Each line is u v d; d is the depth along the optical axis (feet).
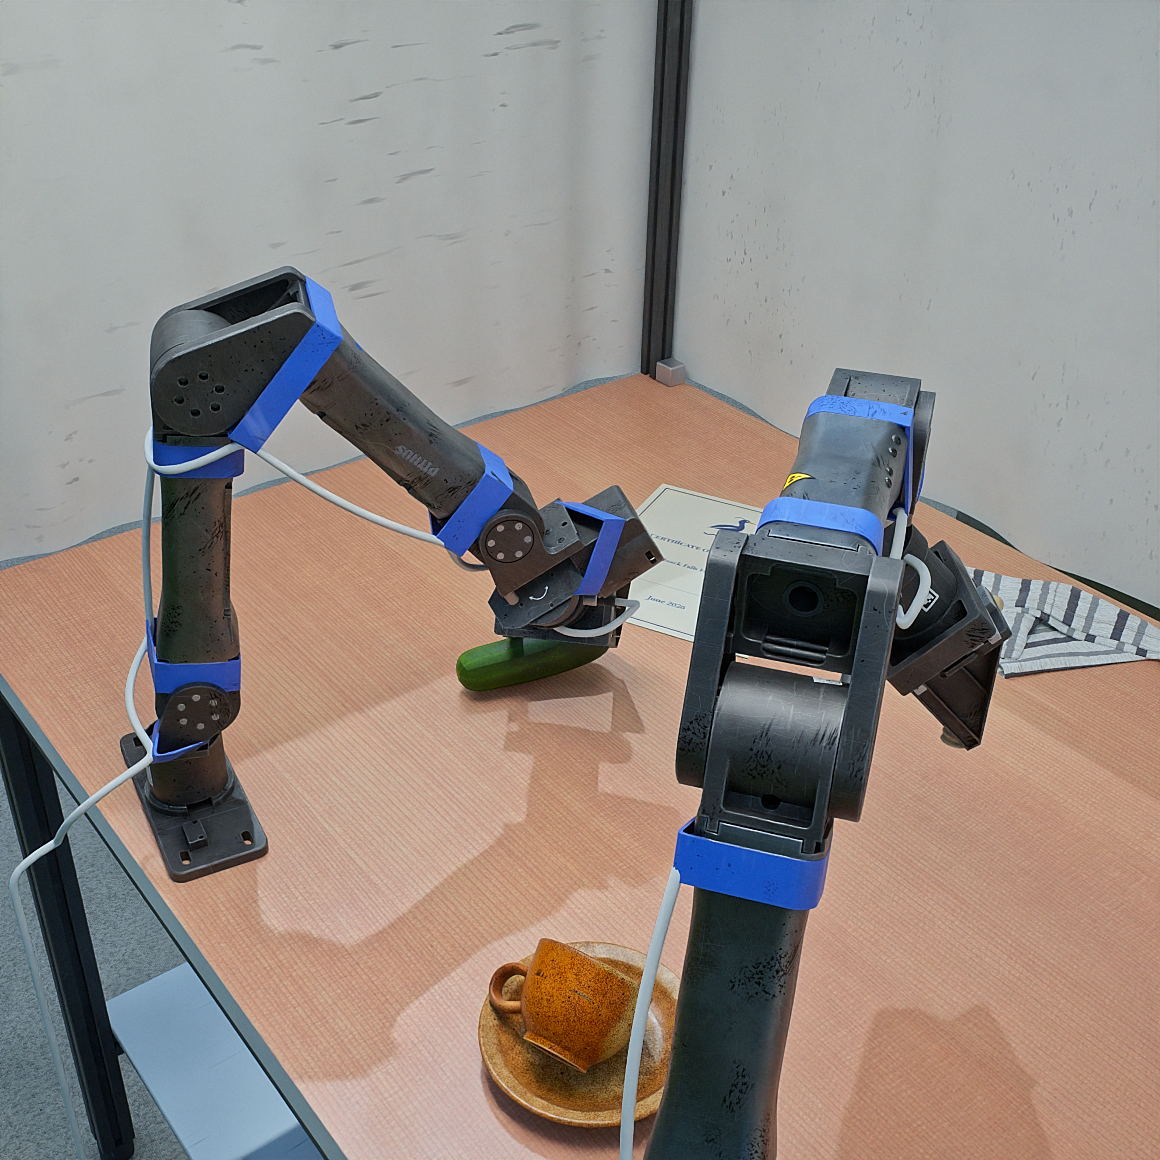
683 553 4.878
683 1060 2.192
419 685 4.208
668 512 5.122
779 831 2.087
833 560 2.075
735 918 2.136
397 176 5.053
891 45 4.759
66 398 4.643
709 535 4.986
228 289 3.196
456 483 3.352
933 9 4.597
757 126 5.373
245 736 3.990
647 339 6.073
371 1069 3.037
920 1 4.626
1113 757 3.980
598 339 6.027
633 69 5.473
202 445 3.137
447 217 5.258
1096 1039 3.143
